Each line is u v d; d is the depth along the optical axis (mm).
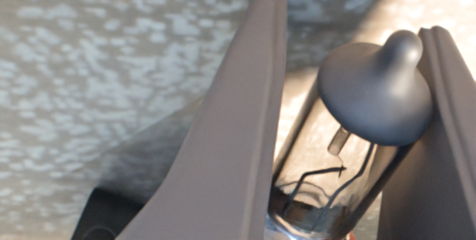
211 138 51
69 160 87
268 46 61
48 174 88
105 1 68
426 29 71
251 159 51
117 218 88
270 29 63
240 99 55
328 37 78
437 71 66
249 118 54
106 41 72
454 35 81
